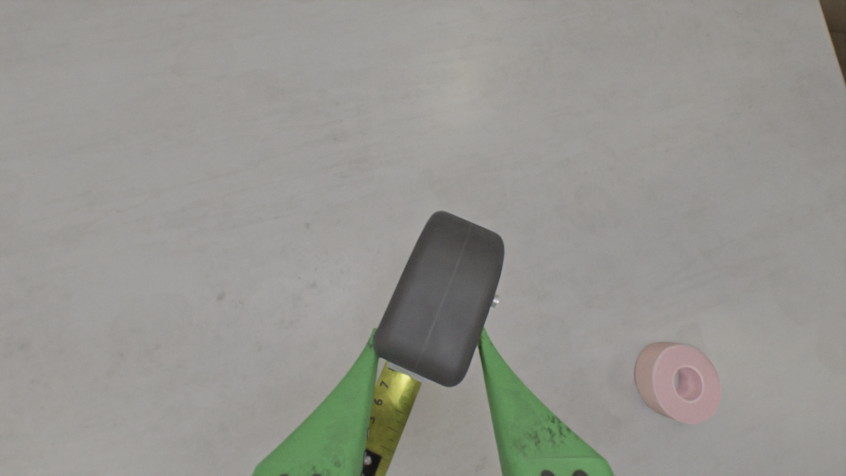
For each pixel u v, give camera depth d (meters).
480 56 0.387
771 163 0.405
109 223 0.304
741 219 0.384
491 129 0.370
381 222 0.334
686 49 0.426
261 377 0.293
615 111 0.394
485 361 0.141
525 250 0.346
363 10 0.381
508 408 0.118
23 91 0.319
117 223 0.305
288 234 0.321
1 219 0.295
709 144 0.400
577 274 0.347
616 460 0.314
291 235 0.321
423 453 0.296
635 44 0.418
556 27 0.408
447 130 0.363
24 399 0.270
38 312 0.284
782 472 0.330
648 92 0.405
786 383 0.350
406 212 0.339
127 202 0.310
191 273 0.304
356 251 0.325
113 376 0.281
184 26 0.352
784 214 0.392
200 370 0.289
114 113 0.325
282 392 0.293
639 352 0.338
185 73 0.341
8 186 0.301
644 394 0.322
